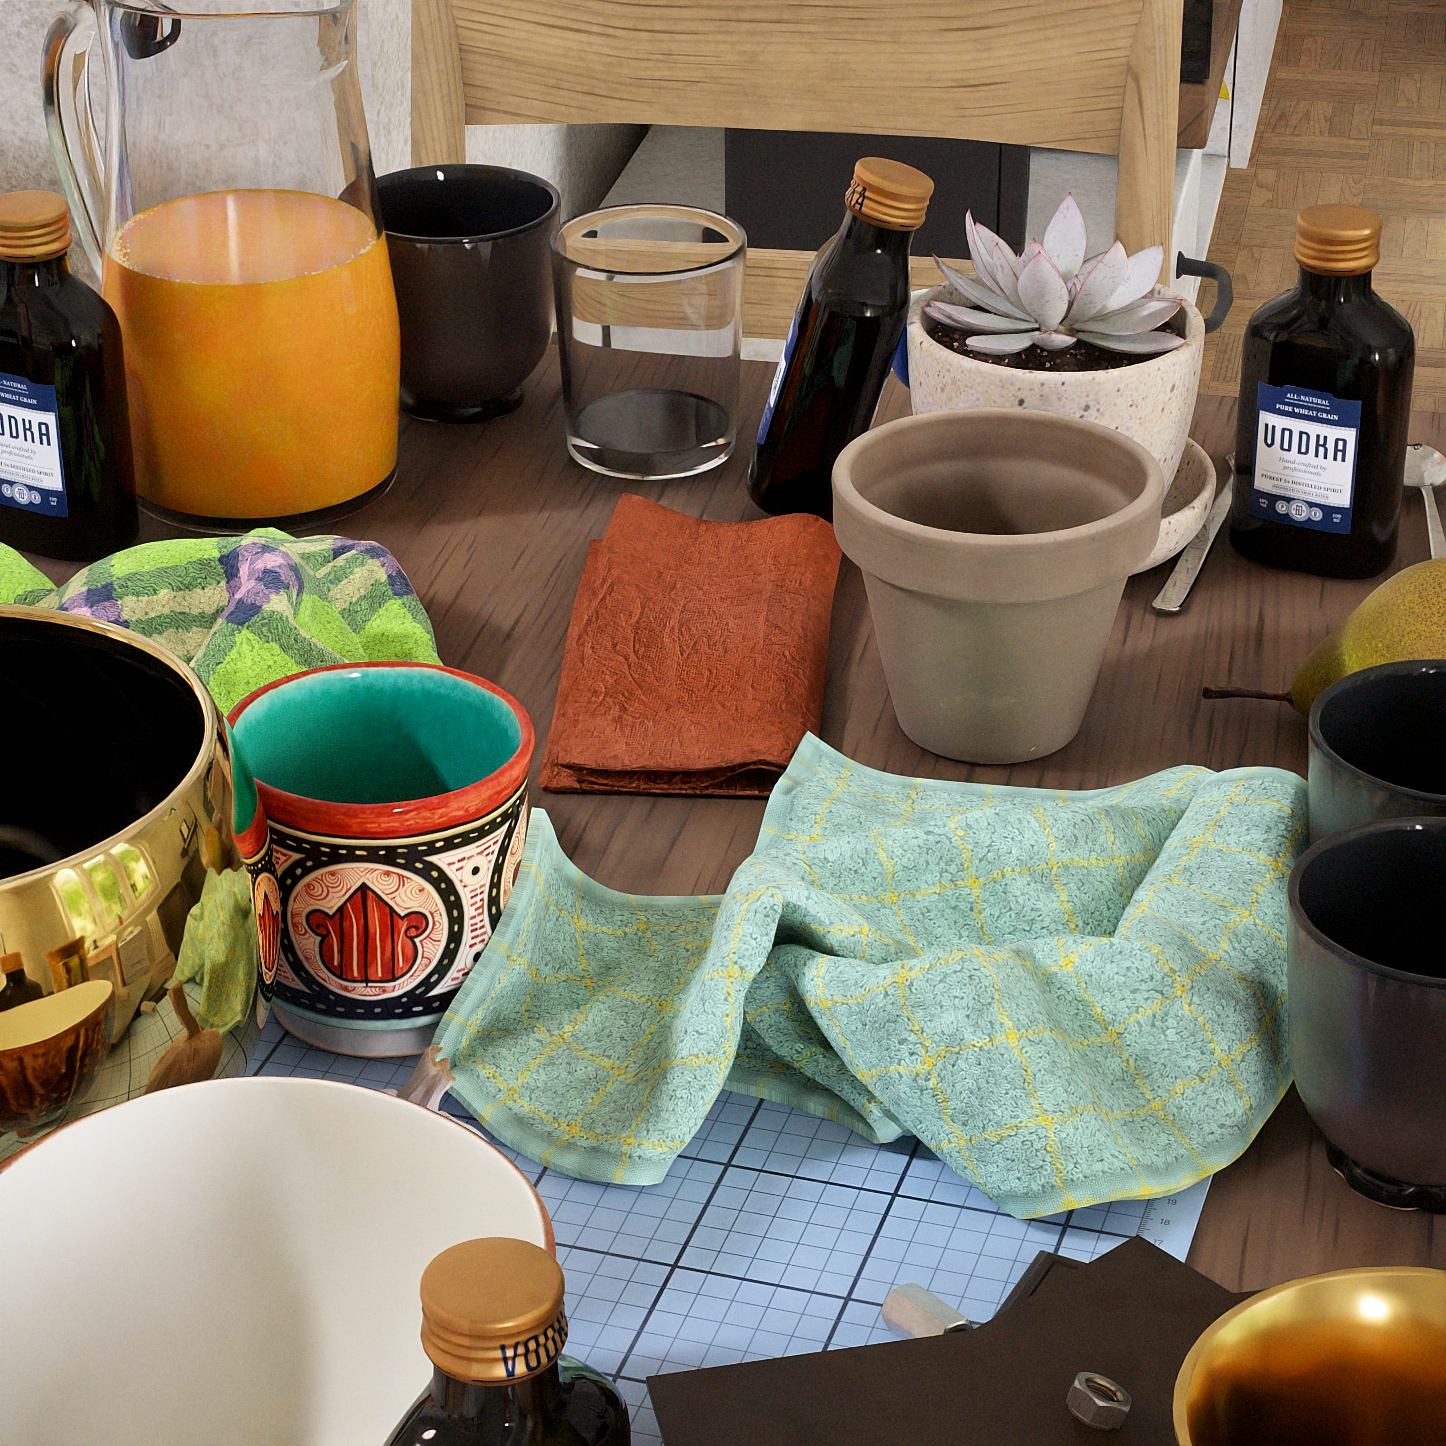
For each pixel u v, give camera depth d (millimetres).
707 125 1819
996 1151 1008
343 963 1057
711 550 1367
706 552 1366
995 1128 1007
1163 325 1390
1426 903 1044
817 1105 1056
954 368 1337
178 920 949
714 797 1230
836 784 1218
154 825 944
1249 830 1103
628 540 1361
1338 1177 1035
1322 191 3882
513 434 1498
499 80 1812
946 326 1392
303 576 1246
